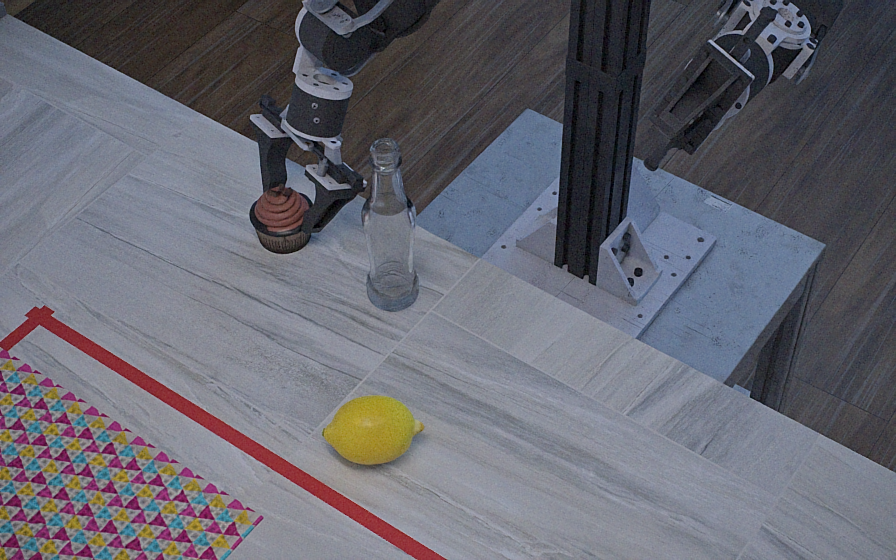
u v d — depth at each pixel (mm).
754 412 1355
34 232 1516
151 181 1566
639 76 1570
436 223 1843
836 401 2241
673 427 1344
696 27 2853
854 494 1294
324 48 1376
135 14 2892
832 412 2227
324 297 1453
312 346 1411
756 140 2635
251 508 1288
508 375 1386
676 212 1853
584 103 1568
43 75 1684
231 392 1374
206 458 1324
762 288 1766
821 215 2508
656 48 2811
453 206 1863
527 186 1886
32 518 1279
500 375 1386
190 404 1365
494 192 1879
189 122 1628
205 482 1303
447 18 2877
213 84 2749
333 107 1411
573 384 1378
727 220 1843
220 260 1488
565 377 1384
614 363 1395
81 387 1379
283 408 1361
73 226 1521
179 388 1378
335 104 1411
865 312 2361
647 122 2670
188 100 2719
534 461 1320
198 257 1491
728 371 1681
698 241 1816
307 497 1295
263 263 1485
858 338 2324
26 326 1430
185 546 1259
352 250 1496
